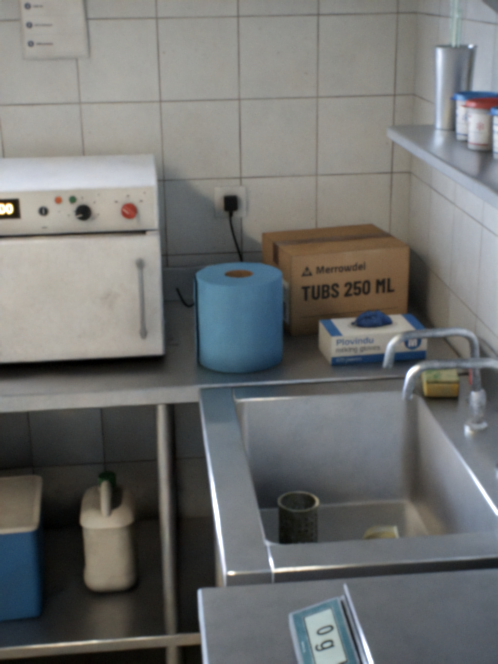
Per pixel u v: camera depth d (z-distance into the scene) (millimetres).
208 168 2627
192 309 2640
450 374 2086
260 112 2592
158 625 2439
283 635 1340
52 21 2465
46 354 2232
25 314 2197
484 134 1660
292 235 2548
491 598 1296
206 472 2918
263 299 2172
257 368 2217
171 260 2699
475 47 1849
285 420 2101
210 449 1864
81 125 2560
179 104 2566
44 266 2166
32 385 2167
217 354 2211
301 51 2552
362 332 2245
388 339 2249
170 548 2323
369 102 2611
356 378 2183
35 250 2153
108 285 2194
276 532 2080
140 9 2482
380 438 2137
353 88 2595
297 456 2132
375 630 1237
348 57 2568
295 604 1405
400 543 1550
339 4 2523
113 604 2523
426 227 2550
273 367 2245
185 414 2851
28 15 2455
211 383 2163
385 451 2148
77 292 2192
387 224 2724
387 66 2585
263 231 2697
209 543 2784
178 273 2690
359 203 2697
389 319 2288
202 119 2584
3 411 2128
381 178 2680
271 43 2538
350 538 2055
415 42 2572
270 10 2512
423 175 2556
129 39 2503
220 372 2221
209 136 2600
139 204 2172
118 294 2203
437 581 1333
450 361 1698
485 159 1604
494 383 2021
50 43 2481
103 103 2547
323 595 1424
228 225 2682
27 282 2174
